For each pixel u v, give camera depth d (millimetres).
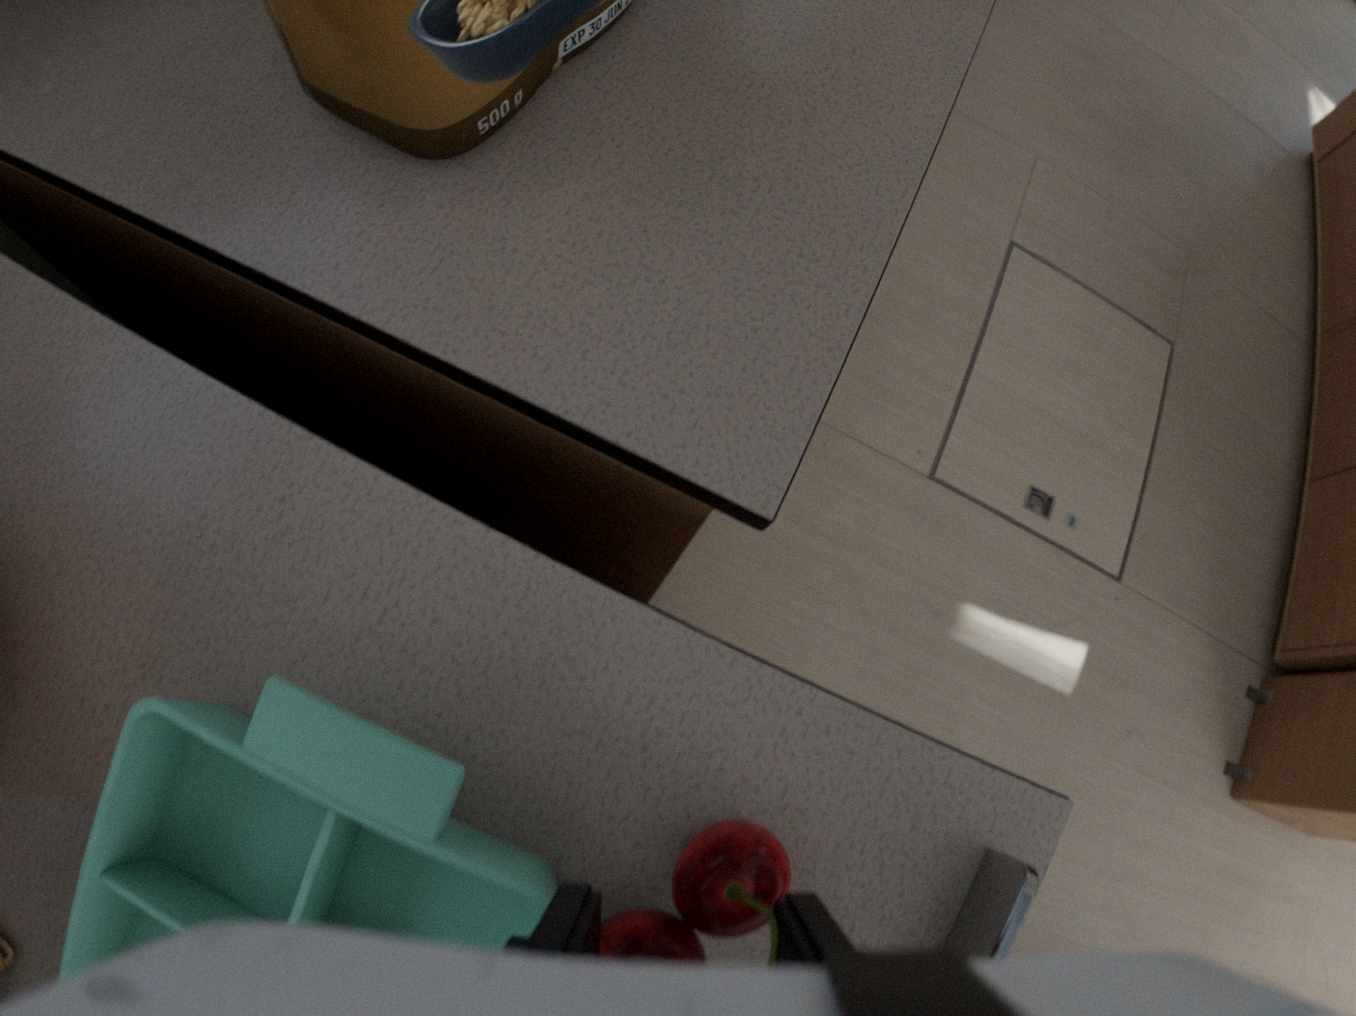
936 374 1199
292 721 129
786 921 110
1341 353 1197
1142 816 1076
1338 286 1255
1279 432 1278
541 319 185
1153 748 1104
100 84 188
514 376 181
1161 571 1174
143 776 131
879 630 1097
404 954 53
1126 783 1086
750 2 218
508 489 311
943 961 55
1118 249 1315
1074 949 1016
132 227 195
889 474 1152
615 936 136
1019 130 1352
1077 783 1078
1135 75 1458
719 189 199
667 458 181
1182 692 1131
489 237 189
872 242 201
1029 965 54
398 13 134
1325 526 1106
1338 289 1253
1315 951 1048
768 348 190
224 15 198
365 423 331
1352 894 1082
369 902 148
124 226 198
